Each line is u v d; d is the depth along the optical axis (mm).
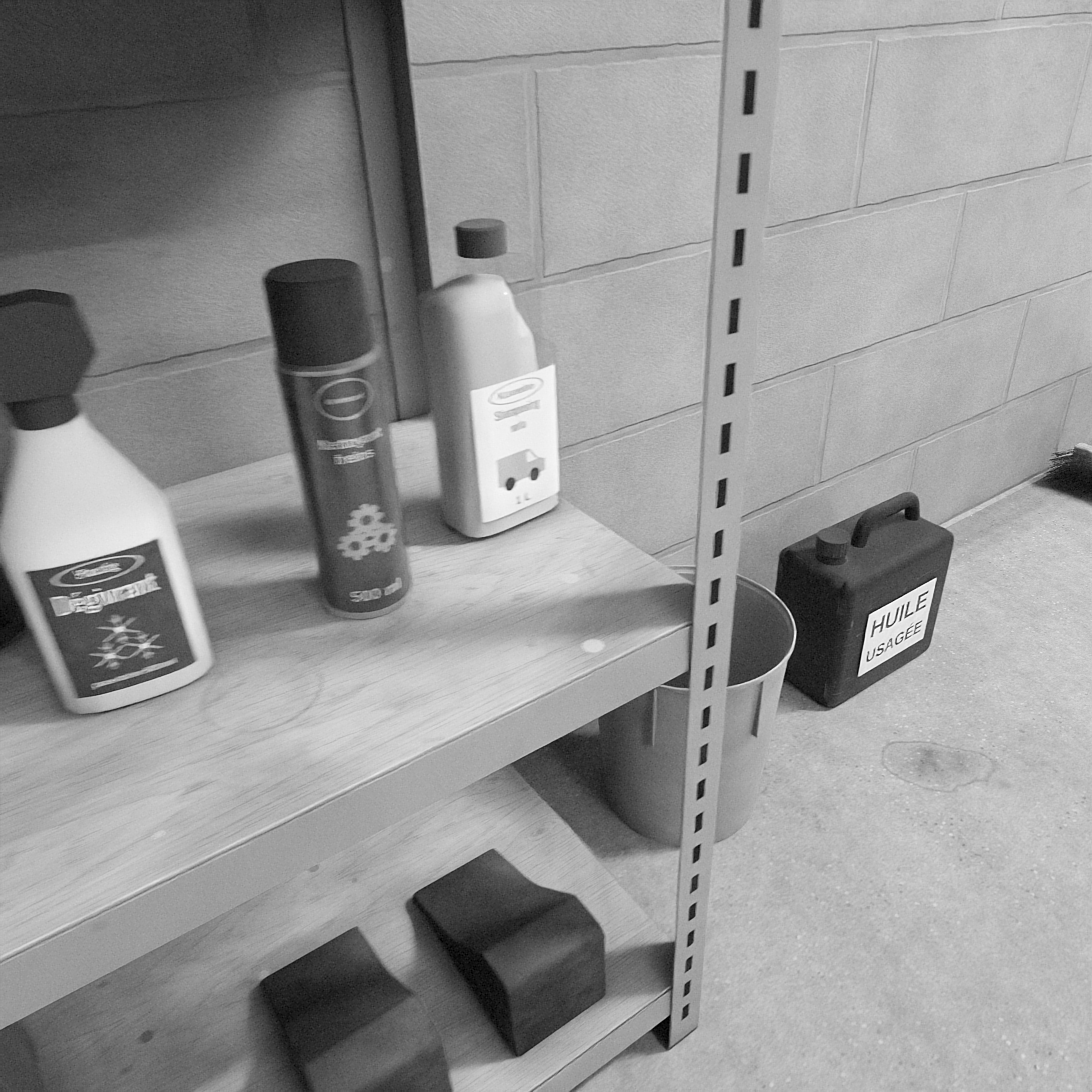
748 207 476
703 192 1036
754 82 444
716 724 674
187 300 761
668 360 1115
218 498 787
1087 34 1335
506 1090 755
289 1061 782
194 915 461
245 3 695
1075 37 1321
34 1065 750
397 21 740
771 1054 870
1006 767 1176
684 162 1003
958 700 1289
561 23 851
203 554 706
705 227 1060
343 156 786
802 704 1293
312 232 797
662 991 825
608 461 1128
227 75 708
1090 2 1307
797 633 1272
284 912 911
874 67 1111
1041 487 1820
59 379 461
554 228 940
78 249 699
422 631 609
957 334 1468
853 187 1179
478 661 579
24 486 476
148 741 526
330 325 519
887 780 1164
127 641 531
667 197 1009
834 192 1162
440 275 887
